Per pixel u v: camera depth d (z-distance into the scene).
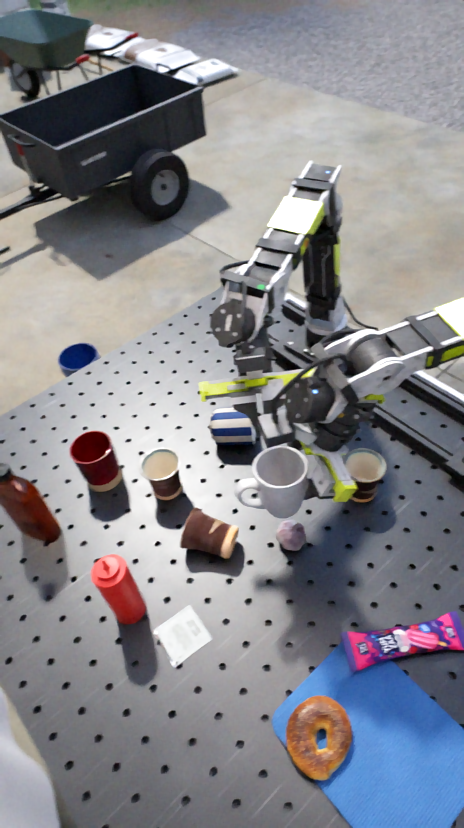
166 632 0.980
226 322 0.839
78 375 1.426
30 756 1.676
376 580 1.013
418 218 3.375
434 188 3.582
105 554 1.090
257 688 0.913
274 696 0.903
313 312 1.248
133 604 0.954
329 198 0.963
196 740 0.872
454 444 1.193
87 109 3.746
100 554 1.091
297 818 0.800
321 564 1.040
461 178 3.634
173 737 0.877
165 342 1.488
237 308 0.831
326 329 1.282
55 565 1.084
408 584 1.004
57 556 1.096
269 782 0.829
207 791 0.829
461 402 1.228
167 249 3.383
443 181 3.628
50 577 1.069
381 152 3.953
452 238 3.212
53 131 3.667
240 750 0.858
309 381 0.715
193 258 3.300
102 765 0.861
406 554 1.040
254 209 3.601
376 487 1.097
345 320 1.302
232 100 4.767
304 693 0.898
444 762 0.825
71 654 0.972
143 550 1.089
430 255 3.125
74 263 3.360
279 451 0.893
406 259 3.120
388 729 0.857
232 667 0.936
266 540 1.081
